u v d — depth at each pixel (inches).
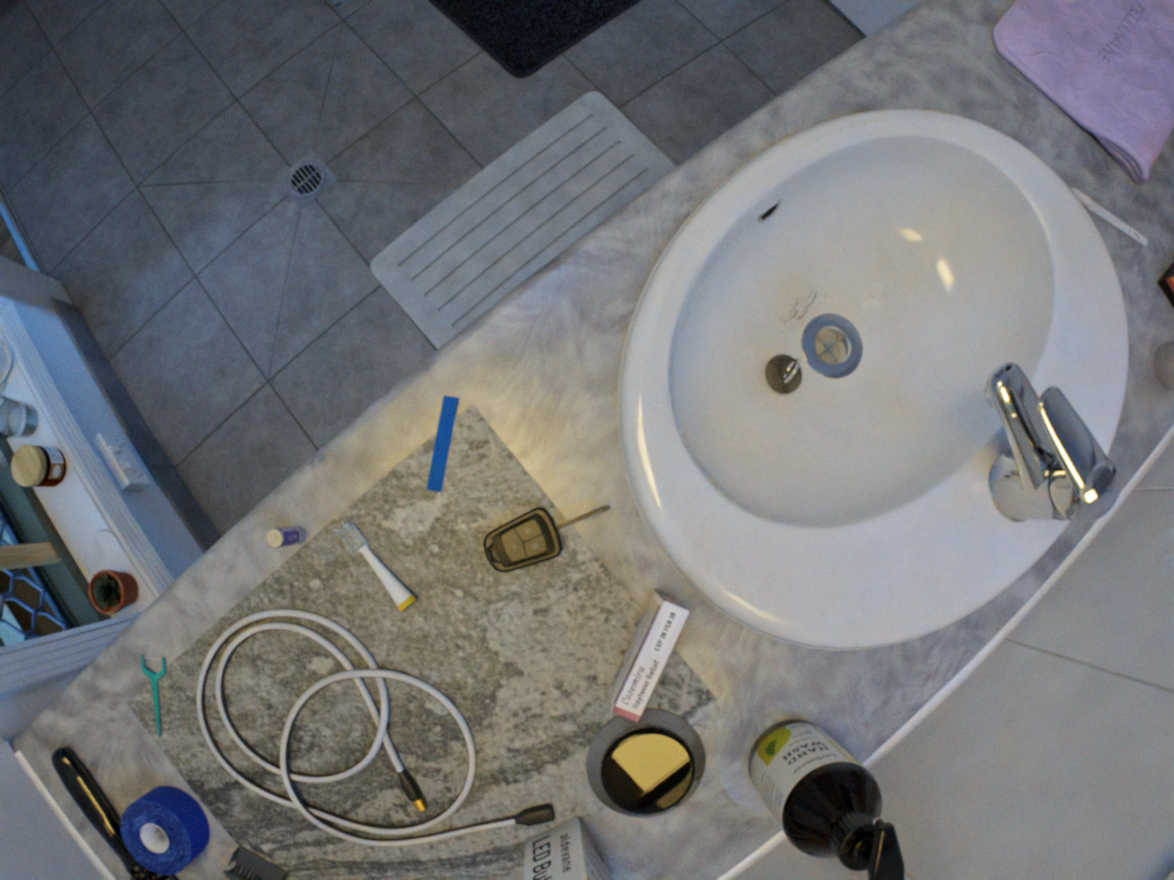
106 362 51.83
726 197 21.70
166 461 51.23
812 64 54.15
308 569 21.50
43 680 24.82
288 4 54.39
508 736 21.24
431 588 21.49
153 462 49.02
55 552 37.33
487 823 20.79
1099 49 22.38
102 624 31.54
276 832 20.99
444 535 21.58
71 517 38.54
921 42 22.77
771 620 20.97
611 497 21.77
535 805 21.11
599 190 52.98
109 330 52.64
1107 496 16.69
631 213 22.28
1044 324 22.08
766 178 21.77
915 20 22.83
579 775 21.18
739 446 25.85
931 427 24.93
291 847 20.96
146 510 44.19
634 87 53.88
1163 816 10.78
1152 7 22.55
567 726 21.27
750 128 22.48
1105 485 16.70
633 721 20.94
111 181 53.41
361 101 53.77
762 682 21.47
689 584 21.60
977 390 24.27
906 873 15.58
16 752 21.13
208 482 51.98
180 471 52.02
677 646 21.53
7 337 39.37
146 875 20.48
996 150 21.91
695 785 20.92
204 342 52.59
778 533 21.15
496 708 21.29
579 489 21.78
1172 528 18.01
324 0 54.54
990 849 14.05
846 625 20.95
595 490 21.78
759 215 23.27
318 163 53.39
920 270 26.48
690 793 20.91
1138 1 22.41
